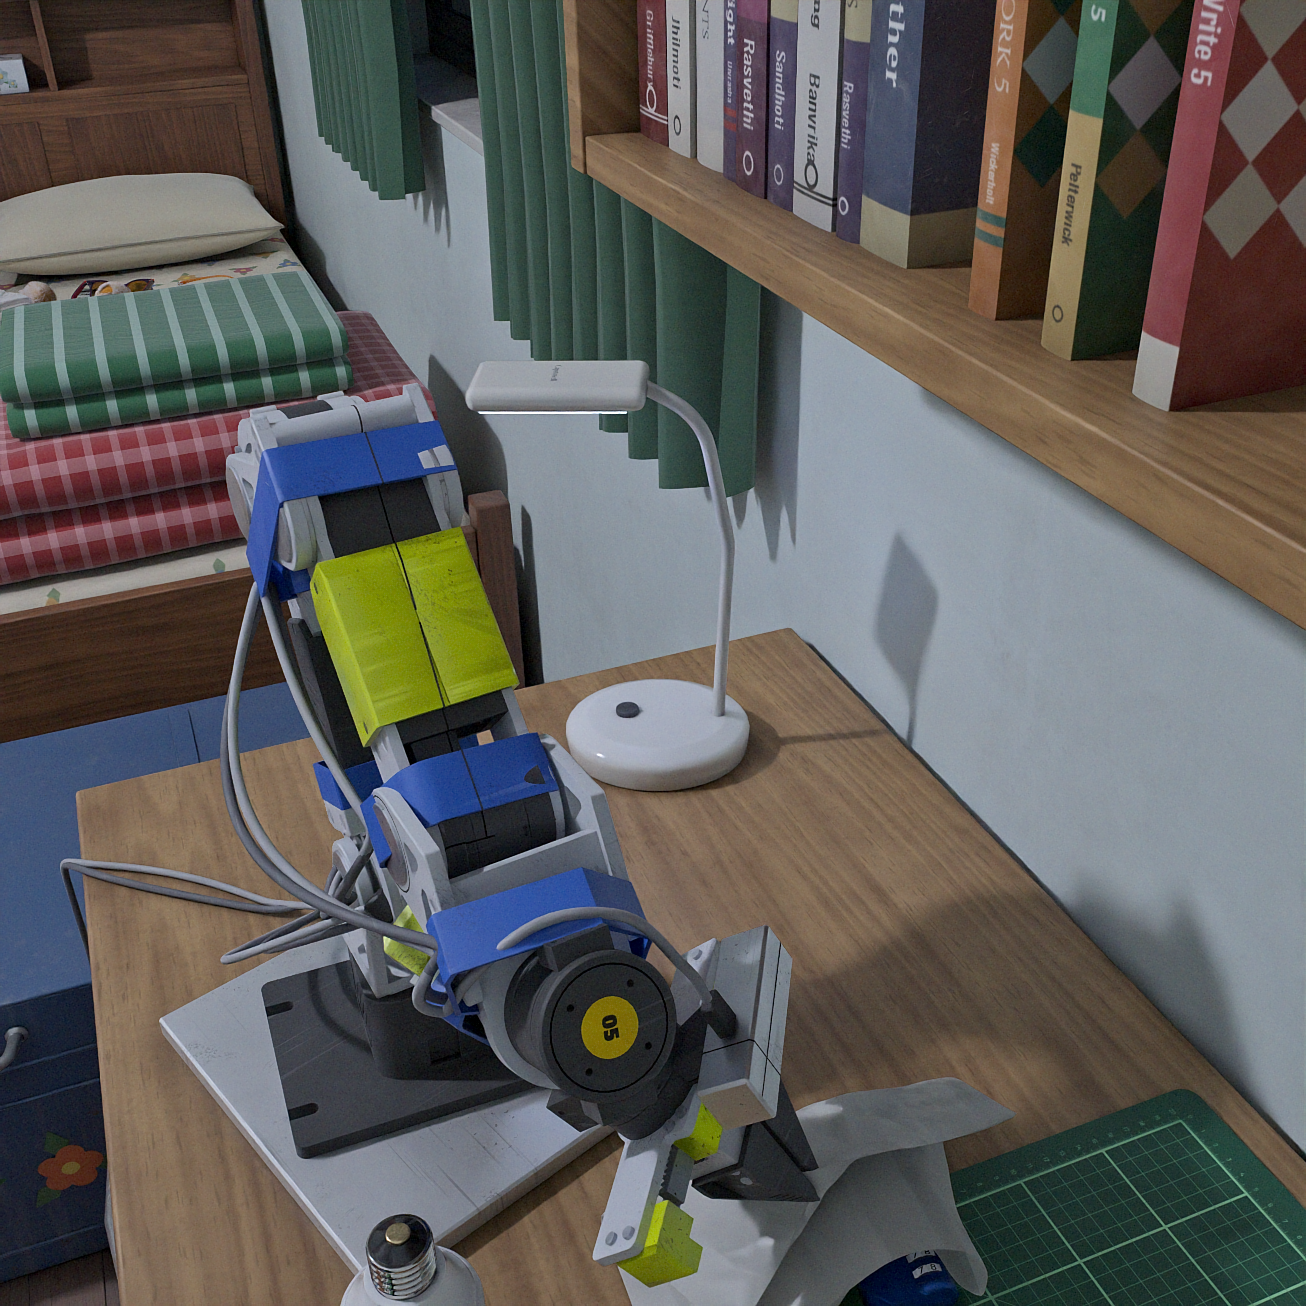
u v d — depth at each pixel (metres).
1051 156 0.509
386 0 1.910
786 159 0.664
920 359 0.533
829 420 1.097
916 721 1.069
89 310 2.020
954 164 0.576
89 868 0.957
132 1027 0.840
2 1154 1.441
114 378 1.851
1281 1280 0.680
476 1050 0.780
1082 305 0.487
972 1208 0.717
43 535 1.866
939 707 1.032
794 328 1.119
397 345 2.704
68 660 1.879
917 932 0.892
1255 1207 0.714
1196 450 0.429
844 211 0.623
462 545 0.632
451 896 0.560
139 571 1.929
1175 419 0.450
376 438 0.631
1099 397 0.467
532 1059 0.552
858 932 0.894
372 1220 0.707
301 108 3.169
